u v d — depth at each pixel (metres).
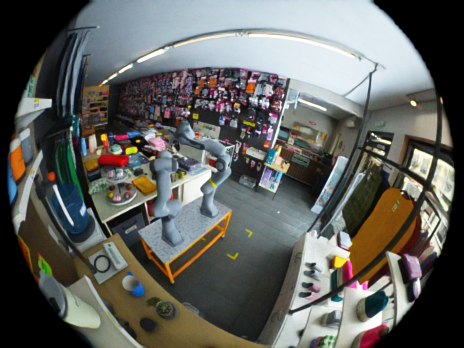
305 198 3.520
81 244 0.411
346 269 0.745
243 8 0.591
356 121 2.240
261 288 1.283
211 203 1.477
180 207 1.011
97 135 4.393
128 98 5.547
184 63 2.722
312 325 0.385
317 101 3.380
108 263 0.450
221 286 1.249
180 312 0.400
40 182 0.122
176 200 1.016
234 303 1.073
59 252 0.202
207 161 3.781
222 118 3.318
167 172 0.889
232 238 1.954
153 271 1.179
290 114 5.587
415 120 0.392
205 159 3.657
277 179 3.419
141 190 1.285
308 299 0.785
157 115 4.445
